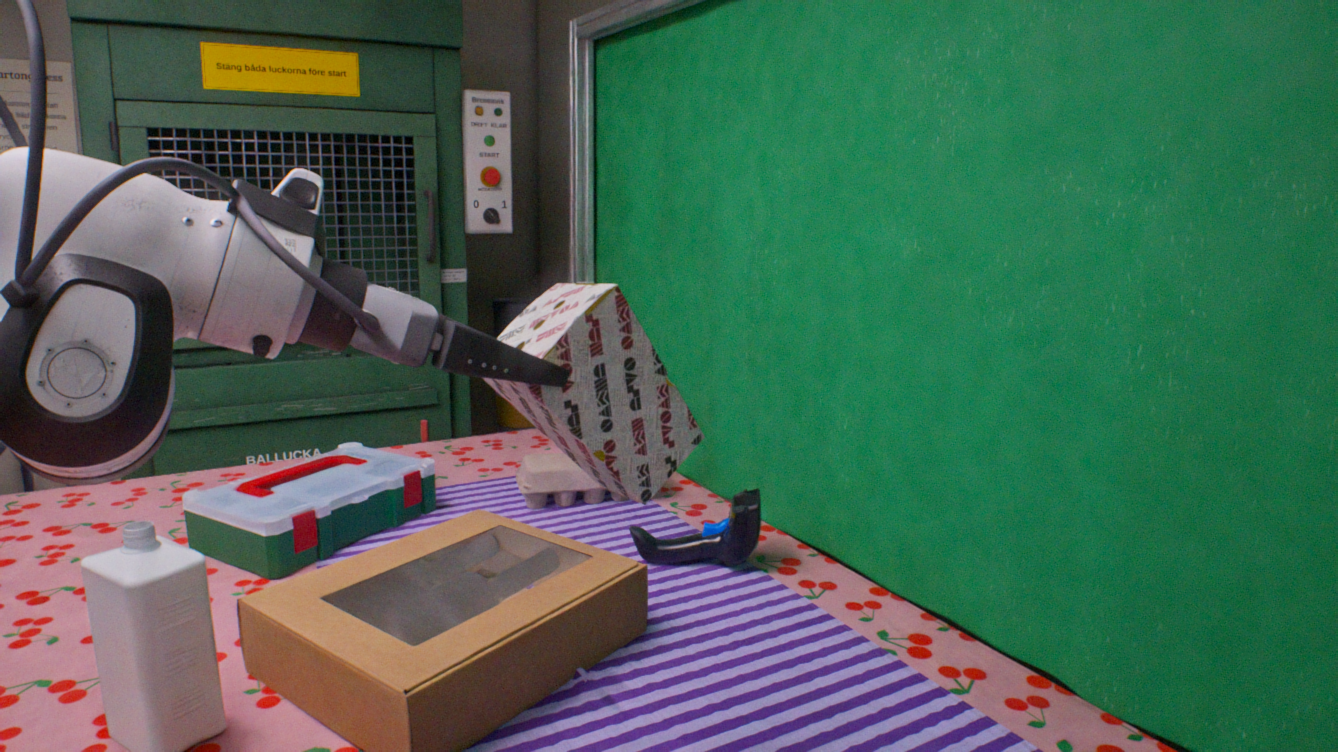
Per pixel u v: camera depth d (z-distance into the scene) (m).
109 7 1.700
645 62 1.519
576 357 0.592
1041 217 0.842
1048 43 0.814
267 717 0.788
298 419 2.043
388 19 1.963
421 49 2.039
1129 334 0.769
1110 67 0.766
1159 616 0.769
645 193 1.563
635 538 1.135
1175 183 0.719
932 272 0.974
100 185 0.398
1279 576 0.674
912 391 1.016
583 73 1.682
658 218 1.532
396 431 2.164
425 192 2.069
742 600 1.045
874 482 1.091
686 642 0.943
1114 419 0.790
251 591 1.042
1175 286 0.728
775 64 1.189
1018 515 0.899
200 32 1.812
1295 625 0.664
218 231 0.478
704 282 1.408
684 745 0.762
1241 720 0.711
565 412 0.593
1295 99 0.632
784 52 1.171
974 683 0.868
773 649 0.930
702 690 0.850
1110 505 0.799
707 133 1.357
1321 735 0.651
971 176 0.916
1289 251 0.648
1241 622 0.707
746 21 1.243
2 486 2.289
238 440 1.987
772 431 1.270
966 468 0.961
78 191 0.440
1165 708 0.772
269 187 2.390
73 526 1.227
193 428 1.935
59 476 0.508
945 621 1.600
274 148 2.376
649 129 1.530
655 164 1.524
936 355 0.983
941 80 0.935
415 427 2.185
